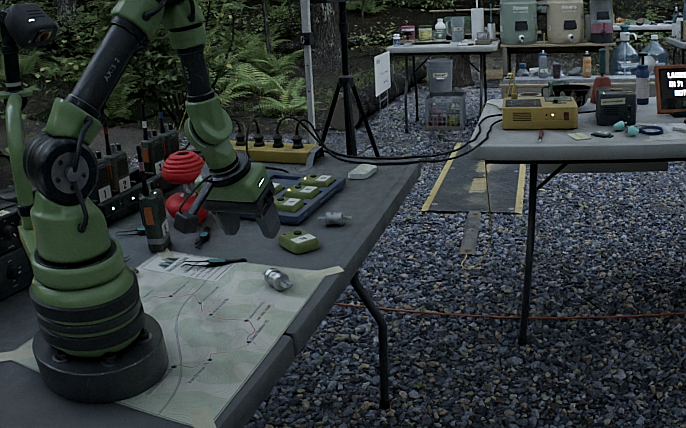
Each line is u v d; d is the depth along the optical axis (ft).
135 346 2.053
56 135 1.954
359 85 25.207
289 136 16.943
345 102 10.166
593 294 6.755
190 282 2.965
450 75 22.967
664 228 8.399
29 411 1.713
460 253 8.491
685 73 6.098
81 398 1.821
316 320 2.715
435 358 5.833
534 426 4.438
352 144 9.780
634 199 9.885
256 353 2.284
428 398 5.096
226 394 1.978
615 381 4.861
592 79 14.817
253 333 2.452
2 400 1.744
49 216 1.898
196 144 2.469
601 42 15.223
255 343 2.366
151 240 3.337
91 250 1.960
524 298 5.791
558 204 10.166
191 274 3.065
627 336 5.672
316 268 3.147
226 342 2.369
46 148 1.886
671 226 8.463
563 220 9.363
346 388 5.385
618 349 5.412
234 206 2.593
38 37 2.840
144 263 3.189
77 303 1.866
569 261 7.837
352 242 3.492
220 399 1.942
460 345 6.034
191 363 2.187
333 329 6.547
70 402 1.822
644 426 4.073
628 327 5.840
